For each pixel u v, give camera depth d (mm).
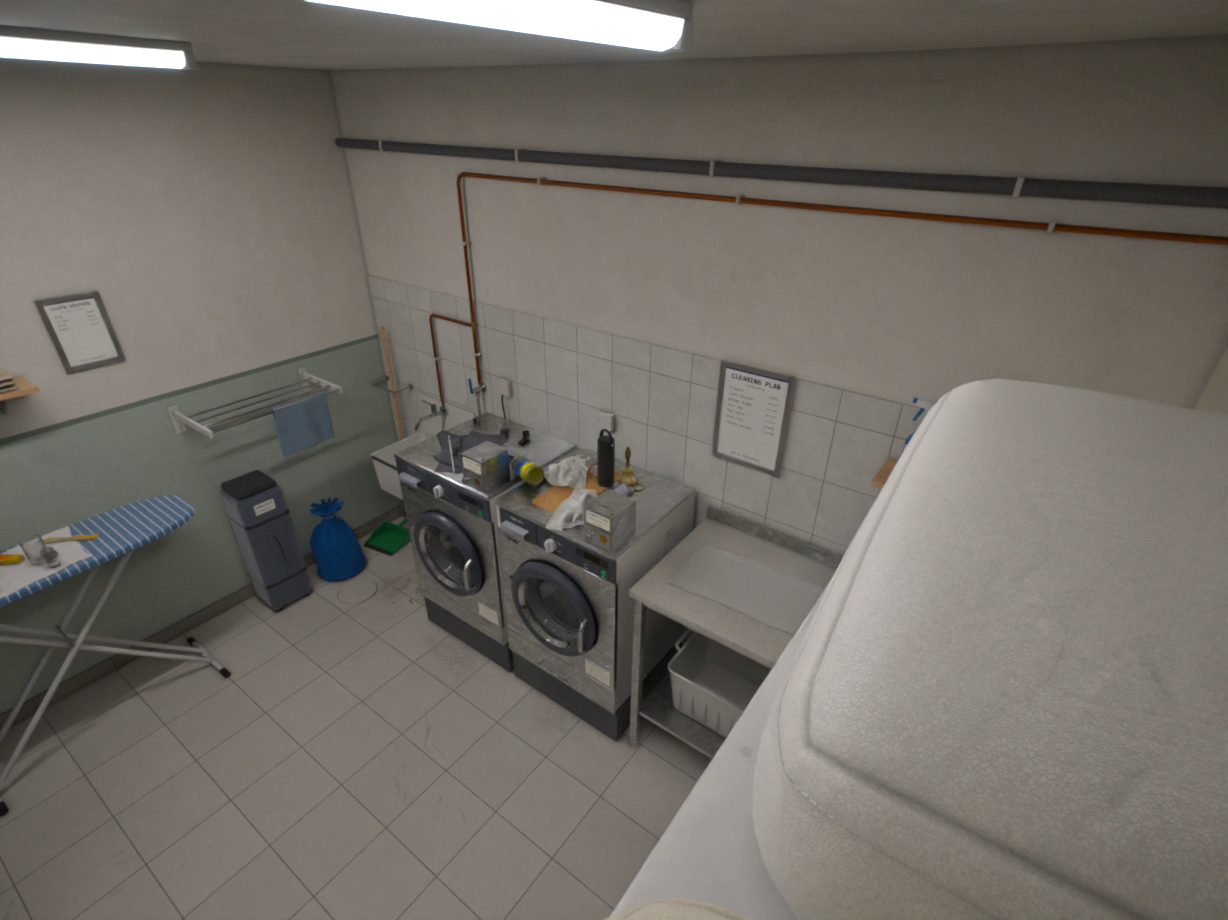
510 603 2814
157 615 3209
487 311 3086
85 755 2718
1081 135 1563
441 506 2833
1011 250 1737
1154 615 322
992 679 293
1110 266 1628
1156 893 232
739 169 2033
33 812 2504
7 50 1531
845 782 286
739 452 2522
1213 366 1590
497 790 2589
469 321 3196
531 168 2592
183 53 1791
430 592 3251
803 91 1884
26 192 2364
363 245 3483
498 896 2245
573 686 2772
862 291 2010
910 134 1769
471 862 2344
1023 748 266
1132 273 1609
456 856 2362
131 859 2350
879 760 281
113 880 2288
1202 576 348
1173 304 1587
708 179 2164
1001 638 313
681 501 2576
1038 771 260
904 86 1734
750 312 2268
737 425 2476
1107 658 299
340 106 3137
